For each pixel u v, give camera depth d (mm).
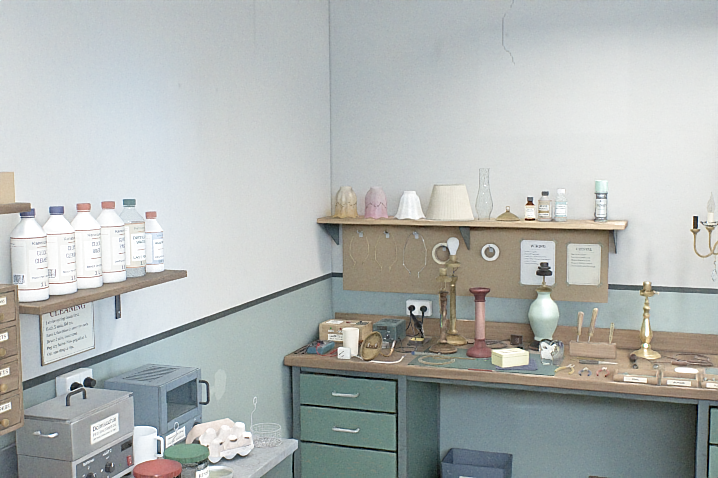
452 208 4142
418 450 4120
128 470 2498
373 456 3961
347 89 4492
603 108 4082
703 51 3916
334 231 4515
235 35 3572
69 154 2632
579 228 3932
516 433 4363
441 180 4372
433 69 4333
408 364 3865
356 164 4514
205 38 3352
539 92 4172
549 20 4126
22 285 2292
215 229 3461
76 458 2281
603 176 4110
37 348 2524
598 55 4067
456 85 4302
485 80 4252
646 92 4012
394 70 4400
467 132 4306
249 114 3704
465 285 4354
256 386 3829
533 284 4240
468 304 4384
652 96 4005
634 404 4159
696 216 3641
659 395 3496
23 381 2472
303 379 4043
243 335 3704
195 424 2838
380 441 3943
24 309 2251
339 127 4526
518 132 4223
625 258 4111
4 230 2389
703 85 3929
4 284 2186
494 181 4284
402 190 4444
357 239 4522
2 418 2146
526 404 4332
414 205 4259
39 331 2530
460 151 4326
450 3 4274
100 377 2799
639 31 3998
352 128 4503
